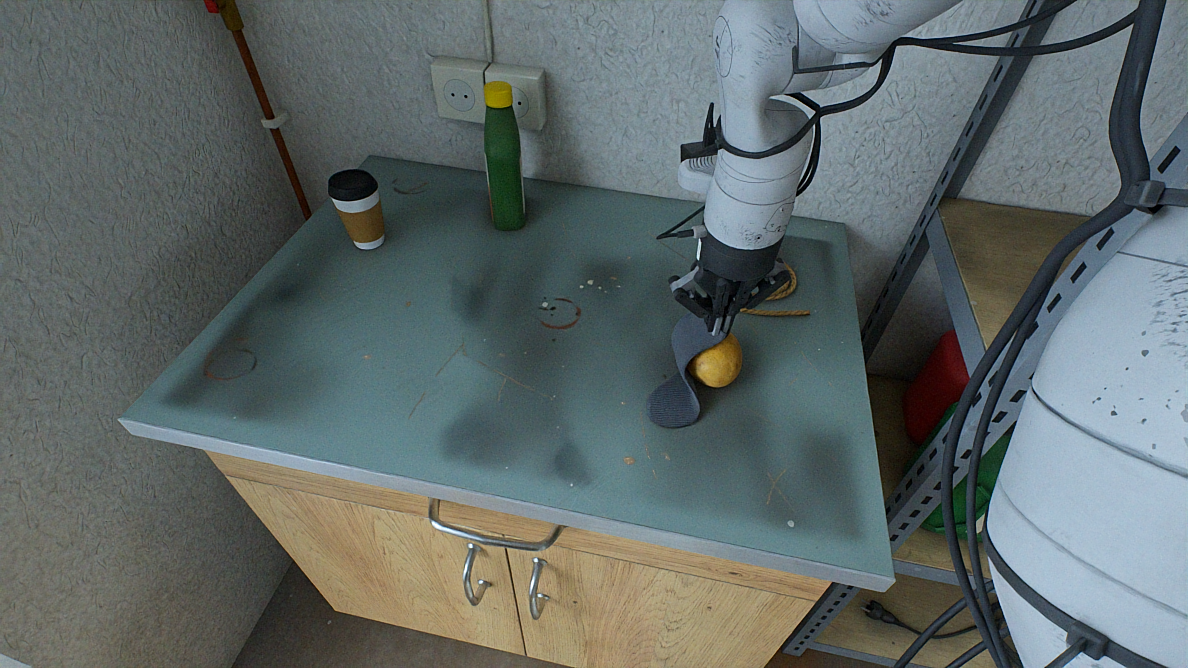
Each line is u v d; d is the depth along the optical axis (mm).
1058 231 853
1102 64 751
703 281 583
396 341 756
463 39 892
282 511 862
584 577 811
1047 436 157
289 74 992
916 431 1071
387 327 773
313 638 1288
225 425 659
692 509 609
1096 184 856
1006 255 808
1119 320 144
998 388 205
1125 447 139
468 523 762
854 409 707
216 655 1192
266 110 1003
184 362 719
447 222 936
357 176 827
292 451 639
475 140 1010
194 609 1110
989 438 689
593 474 633
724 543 585
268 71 996
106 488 885
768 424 687
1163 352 133
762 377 736
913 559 931
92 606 896
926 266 1008
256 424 662
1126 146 146
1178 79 746
